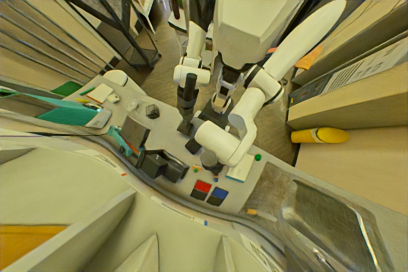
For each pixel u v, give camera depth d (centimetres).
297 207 64.4
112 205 10.7
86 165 15.8
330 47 138.5
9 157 16.0
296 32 19.9
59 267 10.1
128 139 54.2
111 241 13.8
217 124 134.4
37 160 16.1
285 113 158.4
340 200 53.4
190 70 24.3
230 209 52.9
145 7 178.9
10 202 15.2
